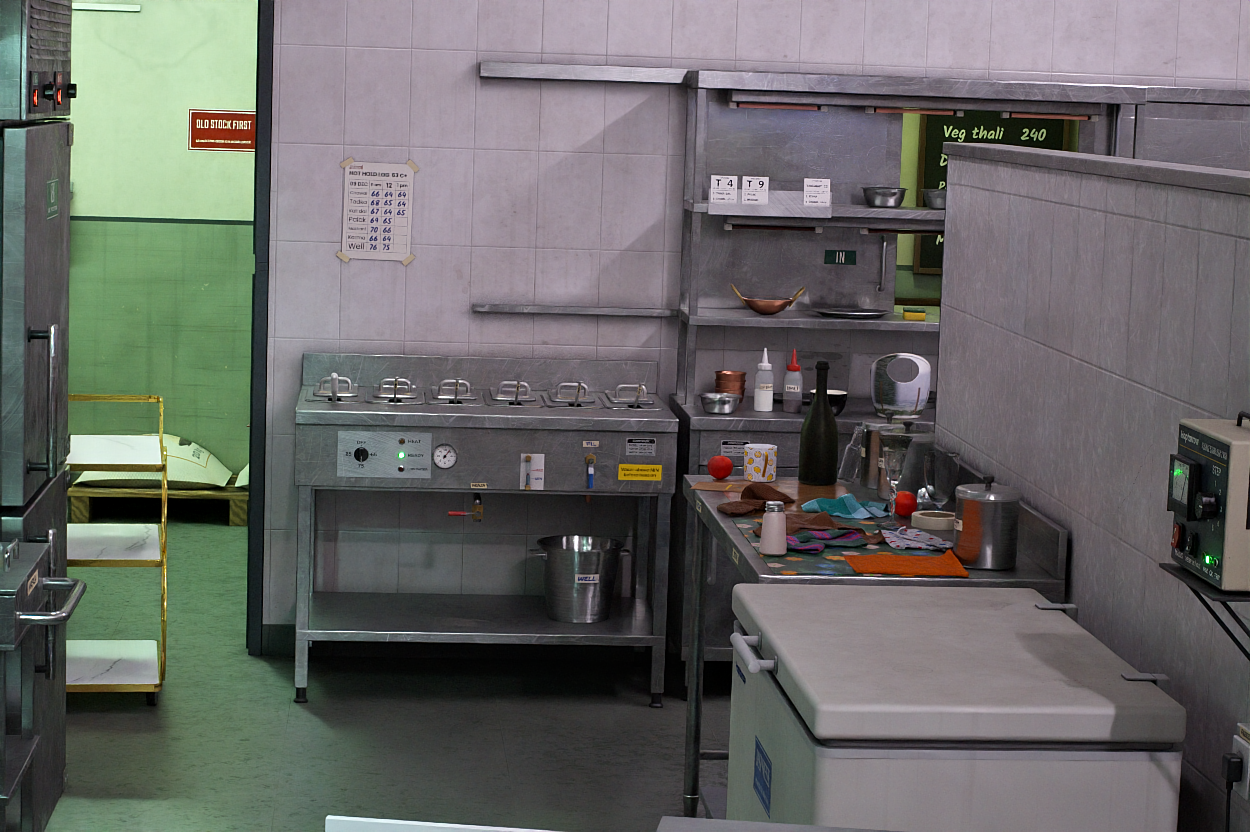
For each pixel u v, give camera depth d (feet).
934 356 27.645
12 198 17.360
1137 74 27.461
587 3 26.867
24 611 16.072
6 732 17.801
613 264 27.225
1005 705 13.822
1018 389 19.025
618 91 27.007
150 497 35.002
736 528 19.092
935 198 26.509
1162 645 15.396
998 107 26.530
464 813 21.754
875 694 13.953
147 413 36.627
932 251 32.267
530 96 26.934
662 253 27.256
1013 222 19.289
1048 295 18.229
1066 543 17.444
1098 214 16.997
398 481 25.168
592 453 25.300
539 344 27.261
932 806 13.826
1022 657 15.003
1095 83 27.434
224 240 36.423
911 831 13.833
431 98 26.847
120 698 25.291
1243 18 27.486
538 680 26.708
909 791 13.805
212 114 36.187
